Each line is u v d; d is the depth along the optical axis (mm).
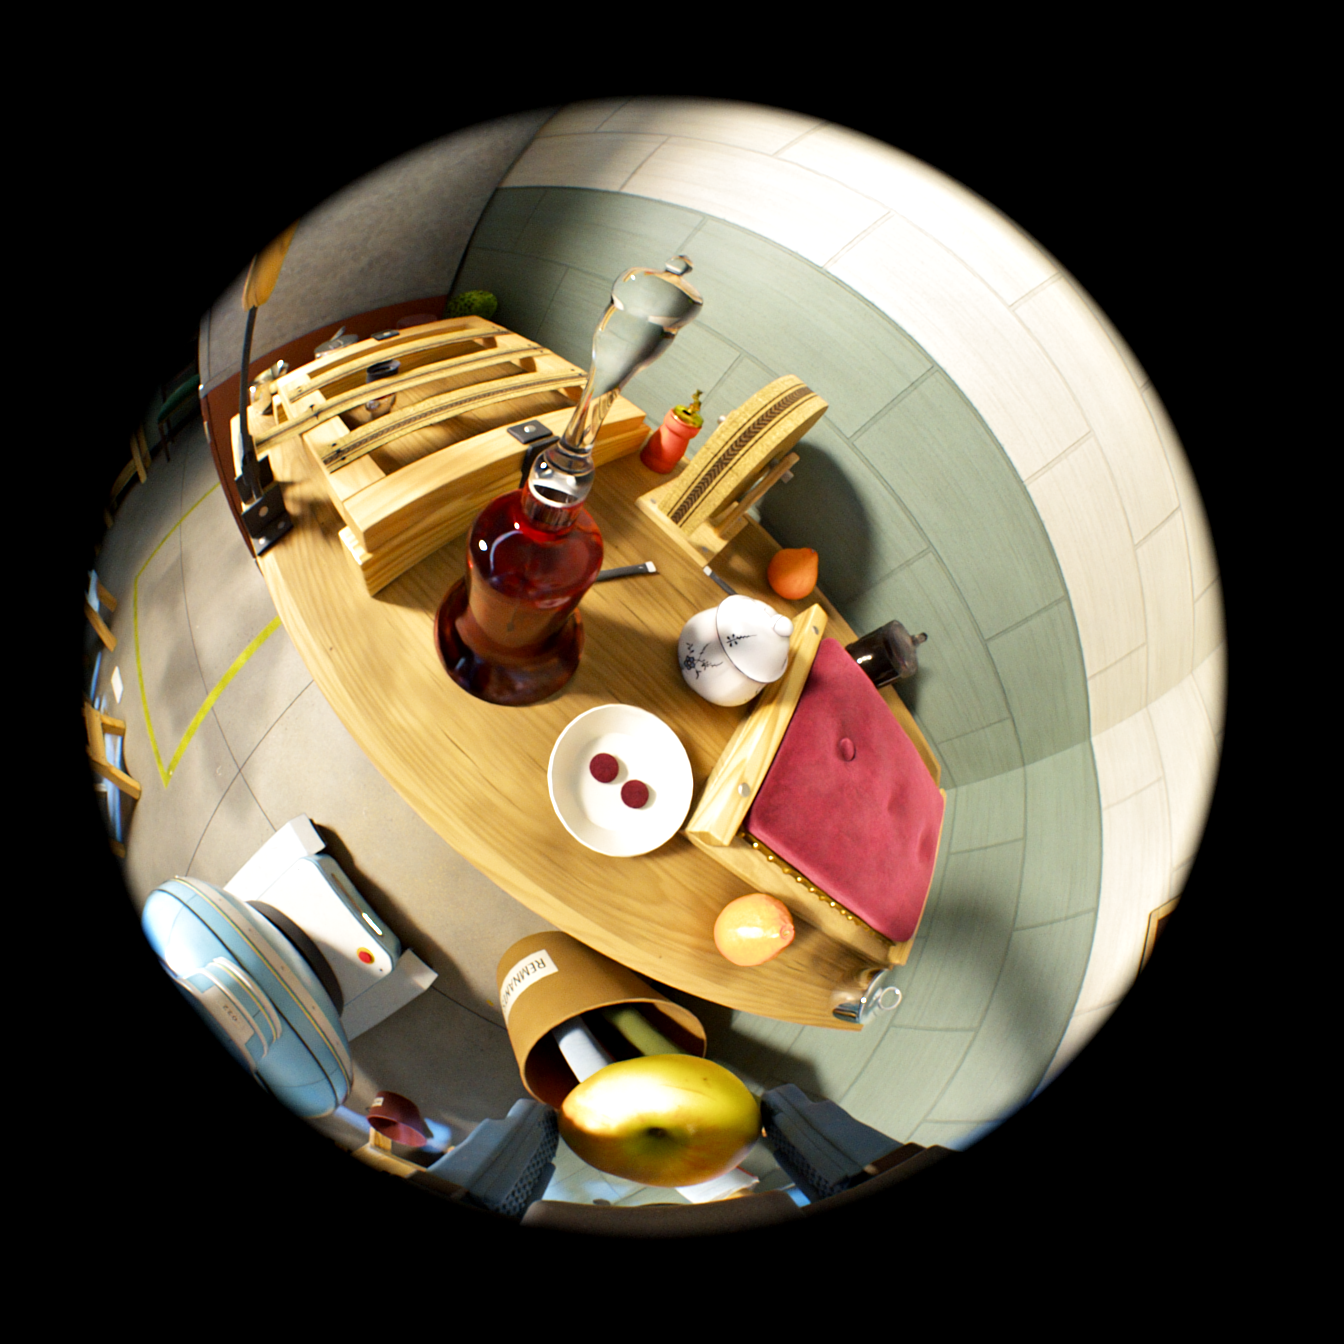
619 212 214
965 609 437
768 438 277
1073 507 198
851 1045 321
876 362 288
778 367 372
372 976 402
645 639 365
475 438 261
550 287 384
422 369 266
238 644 588
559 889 242
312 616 210
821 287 238
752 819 292
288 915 342
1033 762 459
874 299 211
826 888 305
